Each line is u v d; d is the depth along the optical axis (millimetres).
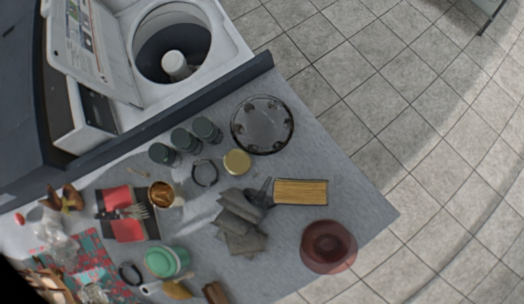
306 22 2114
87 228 440
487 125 1578
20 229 282
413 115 1657
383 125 1618
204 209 579
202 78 832
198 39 1365
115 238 447
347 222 582
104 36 780
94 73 593
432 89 1774
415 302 843
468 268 948
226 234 491
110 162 614
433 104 1702
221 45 933
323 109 1685
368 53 1956
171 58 1039
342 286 958
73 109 537
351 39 2028
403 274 988
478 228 1123
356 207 610
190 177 634
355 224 578
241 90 826
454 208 1237
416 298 862
